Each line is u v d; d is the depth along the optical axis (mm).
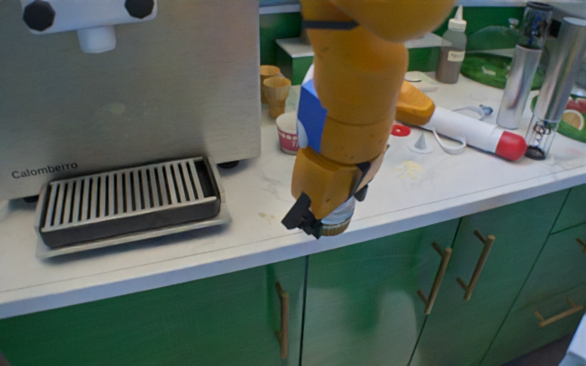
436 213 663
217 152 683
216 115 646
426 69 1144
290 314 719
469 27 1279
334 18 289
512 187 711
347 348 850
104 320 588
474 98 1017
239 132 676
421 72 1099
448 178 730
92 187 593
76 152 602
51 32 454
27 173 592
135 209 594
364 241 673
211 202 572
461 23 996
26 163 584
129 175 619
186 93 611
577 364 522
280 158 773
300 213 444
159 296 596
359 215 646
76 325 576
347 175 405
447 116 821
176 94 606
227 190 692
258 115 671
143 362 669
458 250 782
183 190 591
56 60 523
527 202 775
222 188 612
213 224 587
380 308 803
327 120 342
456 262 803
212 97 628
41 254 521
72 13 446
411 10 217
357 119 327
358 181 407
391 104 326
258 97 653
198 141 661
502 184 718
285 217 451
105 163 628
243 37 592
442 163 770
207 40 577
